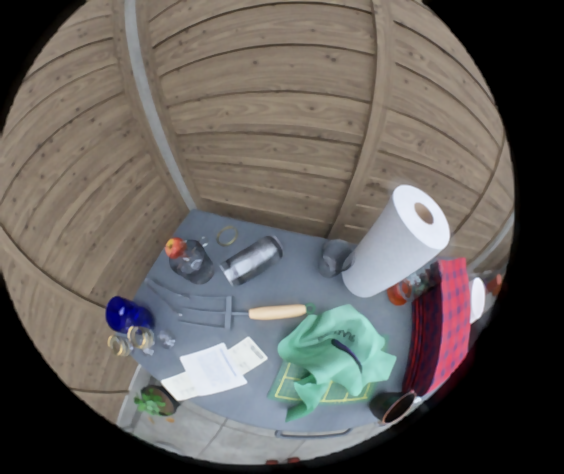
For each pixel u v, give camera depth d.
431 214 0.134
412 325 0.160
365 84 0.200
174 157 0.520
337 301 0.271
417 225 0.129
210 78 0.298
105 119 0.264
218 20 0.179
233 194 0.584
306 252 0.370
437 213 0.131
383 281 0.190
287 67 0.237
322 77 0.228
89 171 0.261
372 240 0.210
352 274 0.265
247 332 0.251
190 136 0.451
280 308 0.258
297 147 0.366
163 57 0.265
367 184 0.355
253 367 0.193
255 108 0.328
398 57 0.117
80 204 0.245
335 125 0.290
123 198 0.387
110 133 0.294
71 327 0.131
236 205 0.617
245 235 0.426
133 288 0.434
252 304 0.295
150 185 0.490
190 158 0.516
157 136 0.435
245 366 0.196
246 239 0.416
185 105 0.371
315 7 0.116
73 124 0.174
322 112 0.282
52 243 0.152
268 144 0.389
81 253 0.245
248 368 0.192
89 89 0.175
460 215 0.217
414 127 0.198
